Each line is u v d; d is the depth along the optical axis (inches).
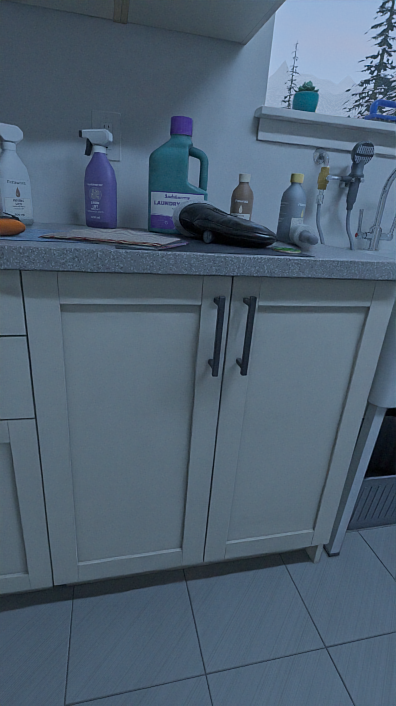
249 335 27.71
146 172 44.85
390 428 59.24
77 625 35.74
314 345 31.70
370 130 47.67
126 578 40.54
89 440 30.40
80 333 26.90
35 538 32.55
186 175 38.13
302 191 38.98
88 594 38.62
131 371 28.91
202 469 33.73
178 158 37.43
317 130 46.87
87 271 24.30
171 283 26.67
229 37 40.48
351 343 32.46
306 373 32.62
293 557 44.40
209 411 31.52
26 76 38.98
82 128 41.77
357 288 30.17
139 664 33.06
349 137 48.04
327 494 38.63
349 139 48.14
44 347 26.40
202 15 36.25
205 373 30.05
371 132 48.42
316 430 35.38
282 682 32.51
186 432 32.20
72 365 27.68
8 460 29.48
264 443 34.58
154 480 33.40
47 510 31.71
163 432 31.68
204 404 31.15
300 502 38.65
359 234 50.96
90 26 38.58
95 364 28.04
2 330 25.33
